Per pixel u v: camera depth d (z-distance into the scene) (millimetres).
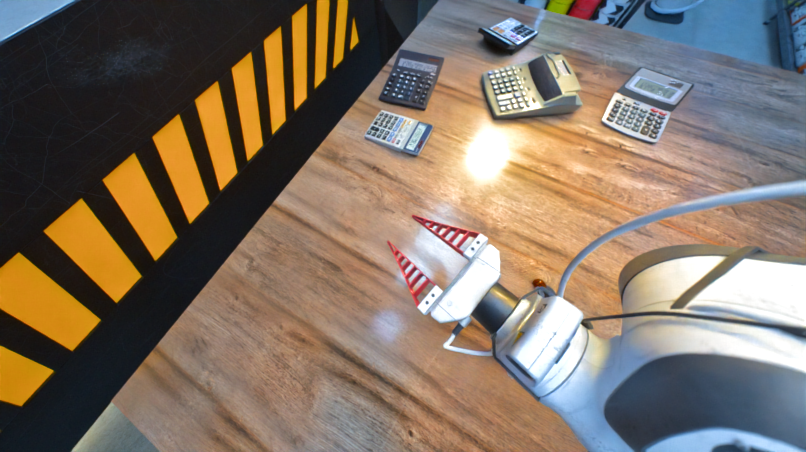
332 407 357
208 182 435
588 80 607
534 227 458
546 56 562
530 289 414
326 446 339
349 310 410
